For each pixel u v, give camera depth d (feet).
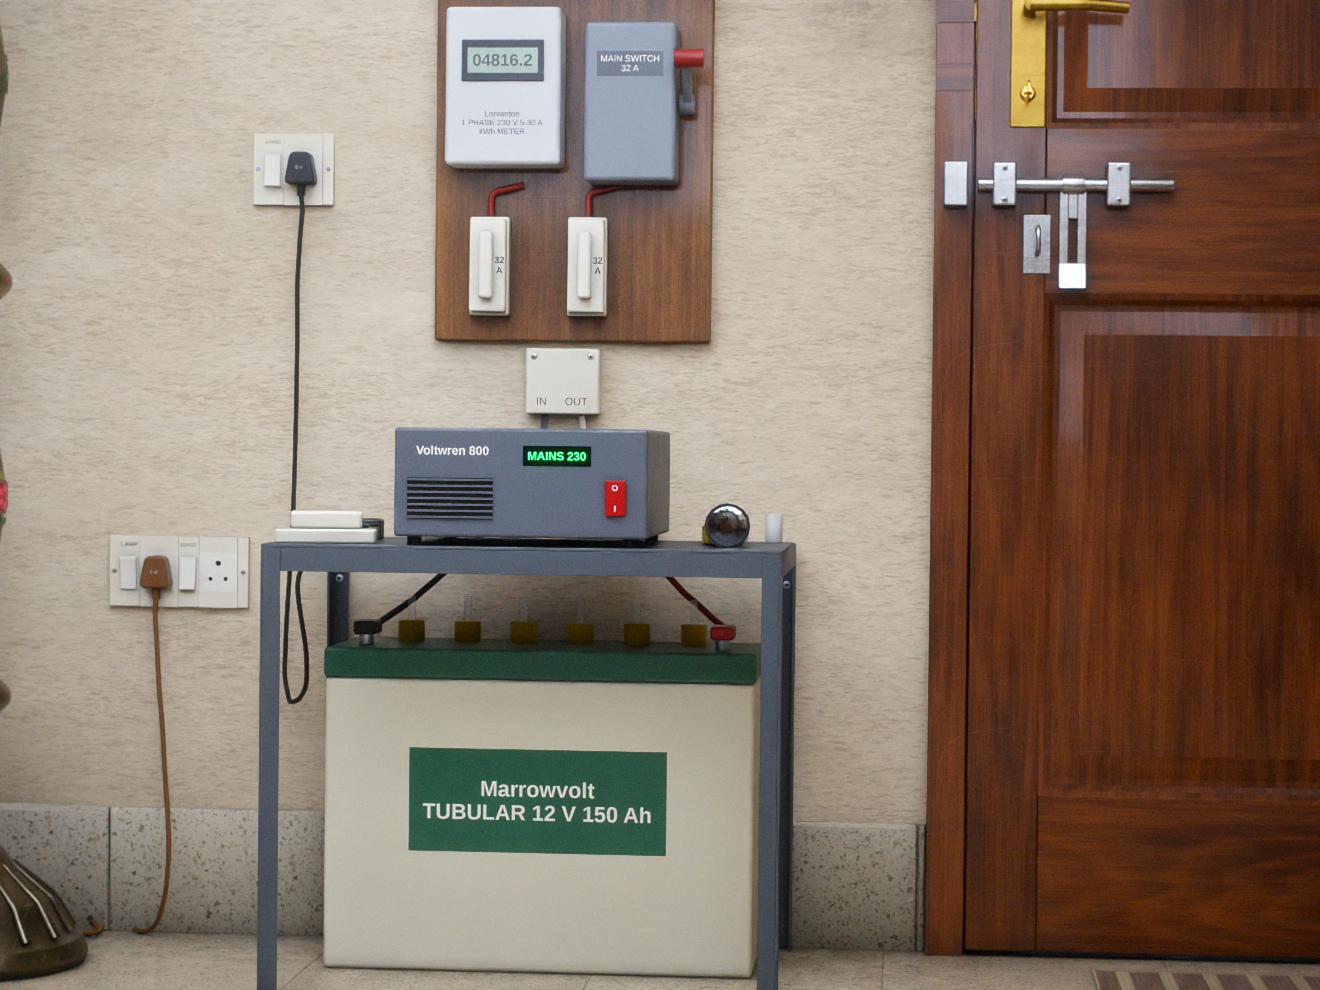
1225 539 11.534
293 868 11.949
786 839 11.772
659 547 10.673
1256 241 11.498
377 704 11.184
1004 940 11.622
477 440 10.547
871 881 11.749
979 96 11.580
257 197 11.929
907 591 11.758
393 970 11.189
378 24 11.906
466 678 11.154
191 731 12.017
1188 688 11.555
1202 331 11.535
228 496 11.988
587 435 10.513
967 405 11.602
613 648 11.276
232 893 11.972
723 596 11.822
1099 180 11.473
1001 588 11.602
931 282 11.731
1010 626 11.601
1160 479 11.552
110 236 12.014
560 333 11.796
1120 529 11.568
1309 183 11.477
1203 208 11.513
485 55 11.598
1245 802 11.534
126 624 12.033
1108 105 11.566
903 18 11.725
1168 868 11.564
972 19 11.578
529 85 11.593
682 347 11.820
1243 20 11.498
